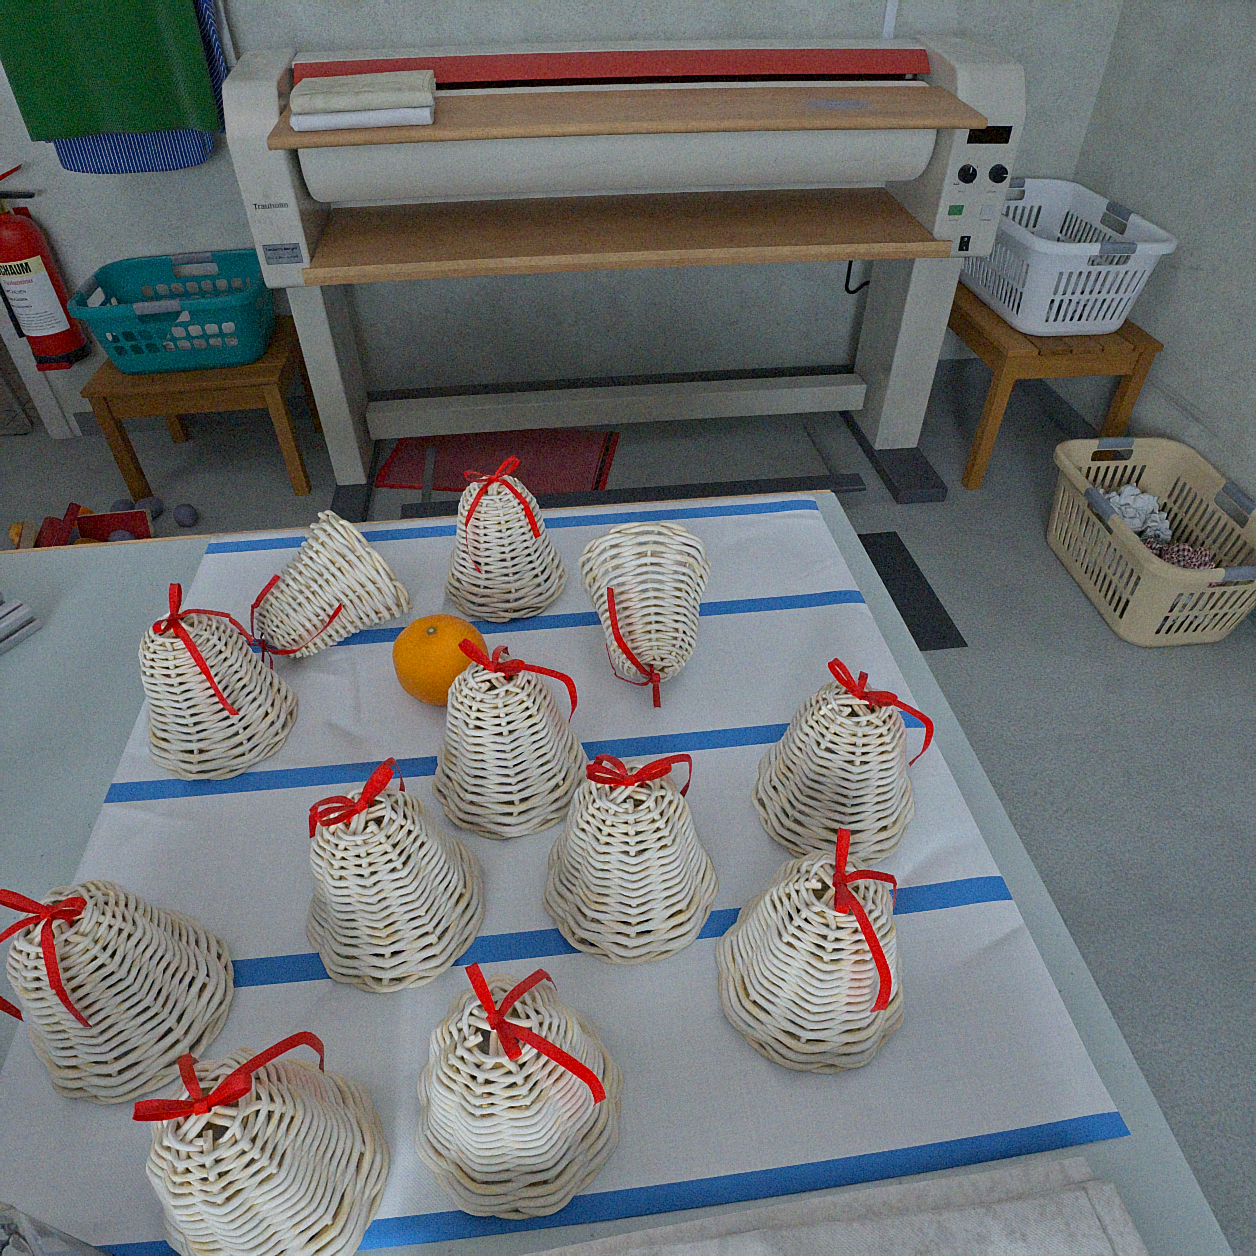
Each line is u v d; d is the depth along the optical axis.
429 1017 0.389
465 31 2.026
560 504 2.130
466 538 0.554
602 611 0.541
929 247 1.826
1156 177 2.095
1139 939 1.350
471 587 0.585
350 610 0.547
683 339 2.640
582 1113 0.322
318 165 1.732
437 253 1.819
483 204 2.038
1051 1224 0.281
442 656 0.504
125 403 2.099
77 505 2.013
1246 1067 1.194
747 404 2.385
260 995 0.396
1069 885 1.427
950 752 0.507
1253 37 1.751
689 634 0.528
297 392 2.604
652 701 0.538
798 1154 0.345
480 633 0.536
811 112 1.635
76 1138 0.348
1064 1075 0.366
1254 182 1.800
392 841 0.365
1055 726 1.695
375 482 2.382
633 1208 0.331
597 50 1.789
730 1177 0.339
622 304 2.542
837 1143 0.348
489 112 1.622
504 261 1.744
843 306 2.626
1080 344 2.086
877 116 1.623
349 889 0.367
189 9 1.713
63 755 0.507
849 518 2.241
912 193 2.001
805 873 0.355
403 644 0.511
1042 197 2.371
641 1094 0.364
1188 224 2.007
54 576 0.638
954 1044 0.378
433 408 2.291
